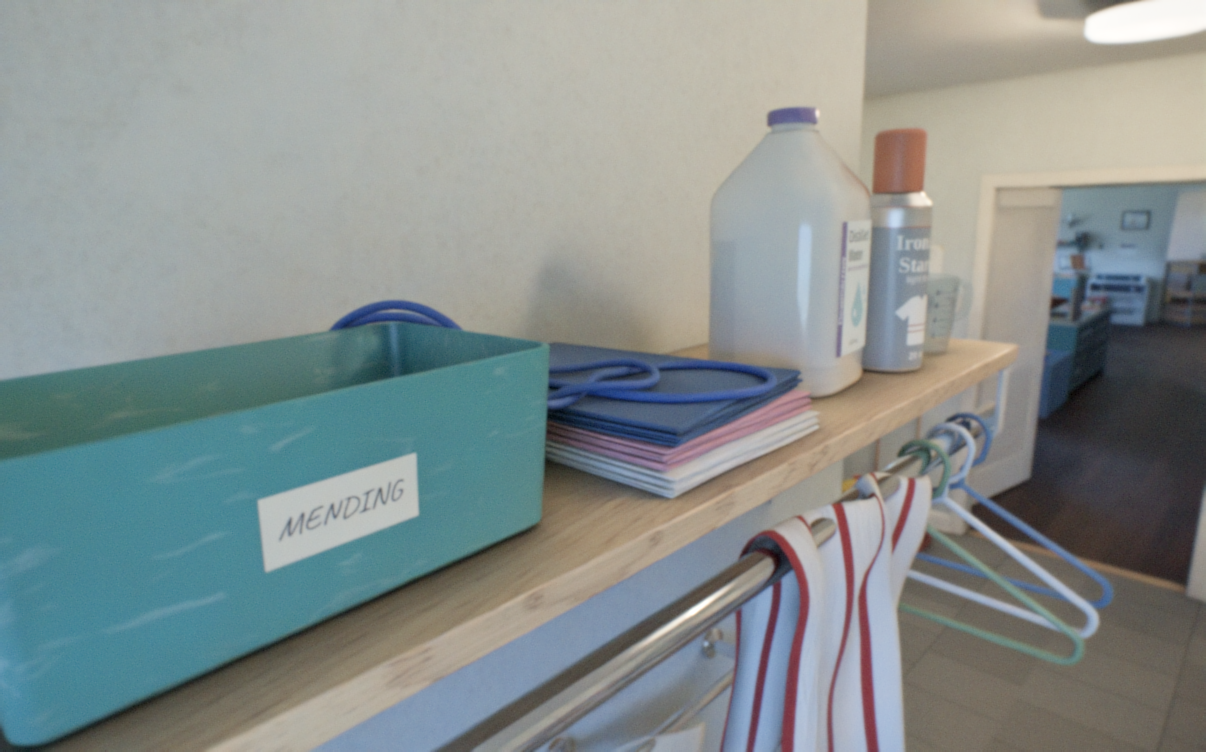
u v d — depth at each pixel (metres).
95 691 0.237
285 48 0.506
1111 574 3.802
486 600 0.316
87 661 0.234
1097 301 7.979
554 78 0.683
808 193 0.593
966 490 0.812
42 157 0.418
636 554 0.373
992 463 4.791
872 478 0.622
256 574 0.271
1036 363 4.890
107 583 0.234
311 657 0.278
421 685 0.286
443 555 0.339
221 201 0.491
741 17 0.877
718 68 0.858
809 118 0.628
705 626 0.441
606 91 0.733
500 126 0.646
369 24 0.547
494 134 0.643
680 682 0.983
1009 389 4.751
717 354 0.673
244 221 0.503
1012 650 3.185
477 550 0.358
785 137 0.631
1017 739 2.655
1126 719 2.739
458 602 0.315
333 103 0.536
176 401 0.375
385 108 0.566
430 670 0.288
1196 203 13.791
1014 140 3.779
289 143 0.518
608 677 0.384
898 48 2.957
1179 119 3.299
